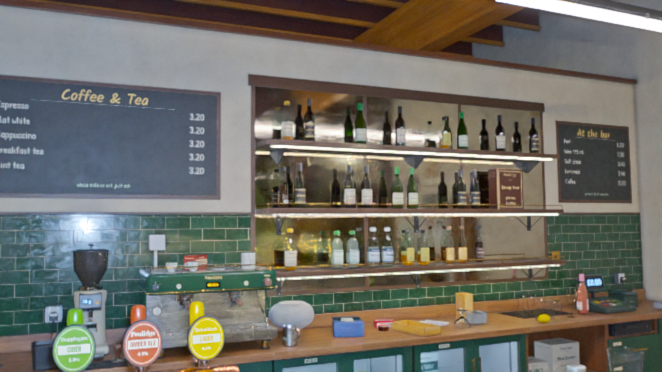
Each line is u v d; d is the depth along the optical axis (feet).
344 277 13.011
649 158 16.668
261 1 18.791
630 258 16.640
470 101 14.715
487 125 14.897
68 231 10.834
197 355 4.261
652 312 14.189
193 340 4.257
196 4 19.930
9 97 10.578
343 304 12.962
